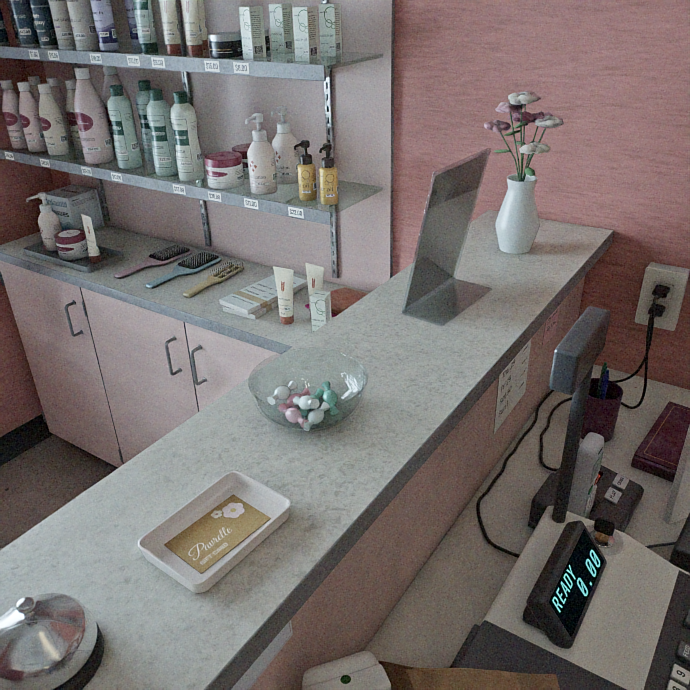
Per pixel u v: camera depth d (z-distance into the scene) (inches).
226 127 67.88
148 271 72.79
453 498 39.69
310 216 55.13
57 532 25.05
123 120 65.51
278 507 25.71
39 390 90.08
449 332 37.64
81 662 19.37
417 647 33.66
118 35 70.88
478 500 42.39
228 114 67.00
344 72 57.67
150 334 69.43
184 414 72.32
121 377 76.47
